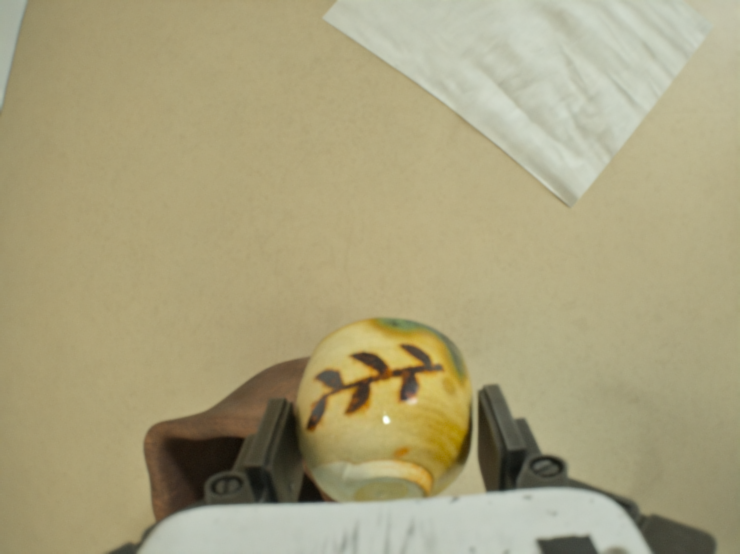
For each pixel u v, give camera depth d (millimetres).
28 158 478
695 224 340
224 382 420
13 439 483
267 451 139
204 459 275
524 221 369
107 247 448
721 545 328
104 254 449
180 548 86
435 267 383
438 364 161
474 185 377
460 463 156
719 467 332
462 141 379
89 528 458
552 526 86
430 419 147
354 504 97
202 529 91
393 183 390
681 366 342
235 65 421
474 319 376
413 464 147
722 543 328
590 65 356
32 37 485
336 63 401
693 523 335
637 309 350
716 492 332
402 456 145
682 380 341
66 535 466
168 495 236
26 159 478
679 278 343
